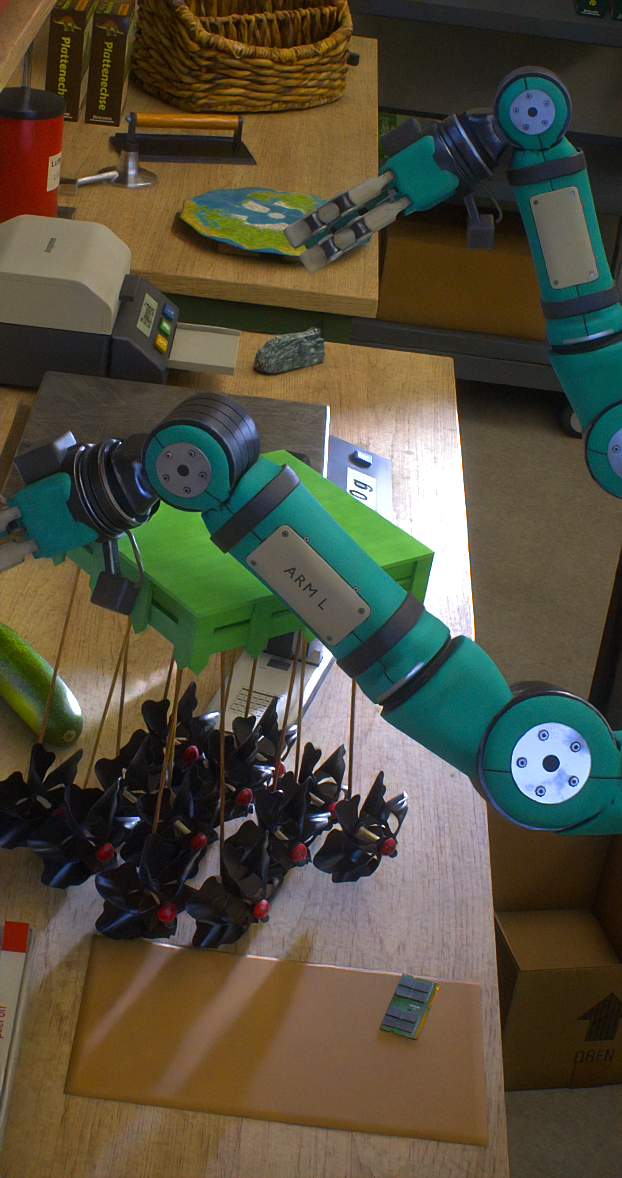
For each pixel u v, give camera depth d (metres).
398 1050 1.493
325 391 2.524
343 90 3.581
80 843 1.600
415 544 1.532
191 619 1.408
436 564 2.160
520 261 4.464
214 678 1.924
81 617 1.998
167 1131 1.399
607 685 3.327
